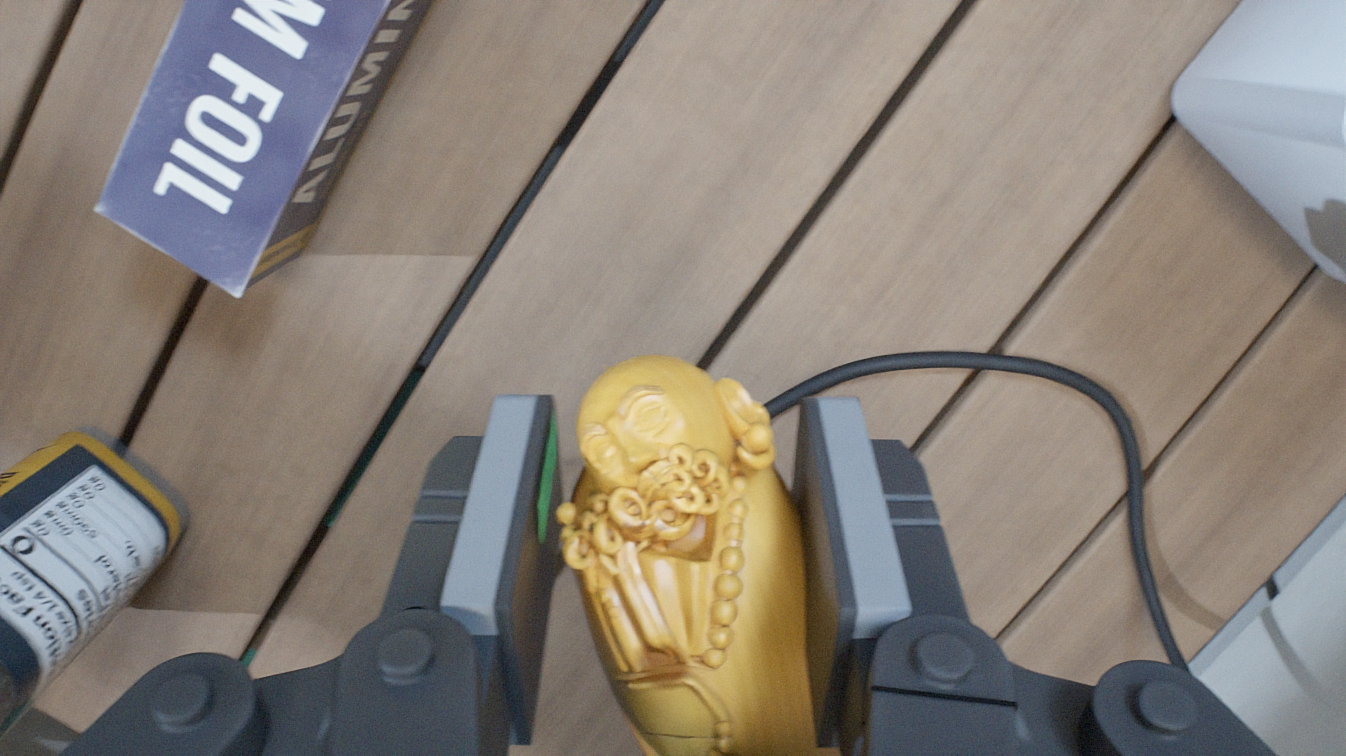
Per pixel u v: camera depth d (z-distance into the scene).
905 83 0.347
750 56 0.324
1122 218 0.341
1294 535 0.385
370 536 0.385
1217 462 0.374
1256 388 0.363
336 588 0.394
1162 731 0.073
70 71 0.324
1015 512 0.381
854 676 0.088
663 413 0.104
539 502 0.104
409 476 0.377
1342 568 0.393
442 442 0.372
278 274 0.349
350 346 0.359
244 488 0.379
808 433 0.111
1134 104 0.328
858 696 0.086
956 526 0.383
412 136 0.333
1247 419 0.368
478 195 0.340
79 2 0.324
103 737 0.073
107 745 0.072
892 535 0.095
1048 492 0.378
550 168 1.073
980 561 0.388
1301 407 0.366
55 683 0.413
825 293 0.352
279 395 0.365
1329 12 0.254
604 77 1.040
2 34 0.320
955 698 0.077
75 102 0.328
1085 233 0.353
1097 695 0.077
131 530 0.342
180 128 0.277
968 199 0.340
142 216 0.286
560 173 0.338
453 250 0.347
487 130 0.332
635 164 0.337
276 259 0.314
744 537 0.110
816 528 0.104
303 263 0.348
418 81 0.327
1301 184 0.279
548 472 0.111
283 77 0.273
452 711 0.076
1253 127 0.271
